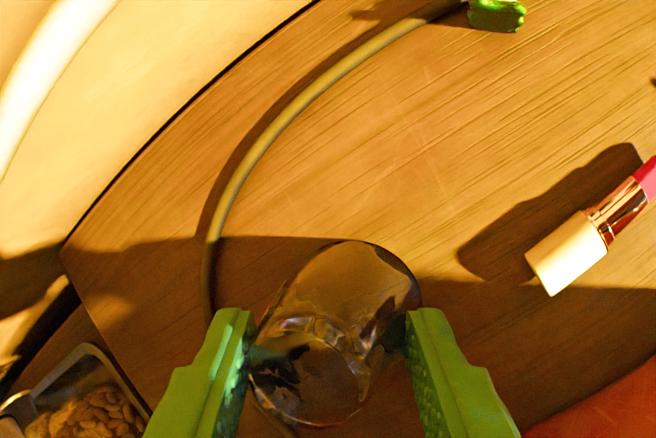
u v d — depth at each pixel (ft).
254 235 0.549
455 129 0.459
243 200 0.543
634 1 0.344
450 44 0.439
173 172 0.565
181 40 0.403
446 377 0.306
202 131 0.541
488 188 0.462
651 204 0.403
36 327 1.099
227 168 0.541
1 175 0.269
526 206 0.453
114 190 0.602
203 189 0.556
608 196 0.389
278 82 0.501
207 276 0.560
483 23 0.397
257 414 0.610
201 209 0.563
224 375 0.306
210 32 0.426
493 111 0.443
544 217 0.450
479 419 0.251
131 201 0.596
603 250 0.385
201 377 0.296
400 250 0.503
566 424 0.413
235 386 0.314
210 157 0.545
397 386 0.539
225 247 0.564
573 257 0.392
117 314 0.652
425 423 0.308
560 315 0.464
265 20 0.473
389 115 0.475
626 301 0.434
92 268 0.650
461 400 0.275
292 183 0.522
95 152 0.500
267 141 0.501
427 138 0.469
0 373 1.216
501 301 0.482
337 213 0.514
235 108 0.522
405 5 0.442
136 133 0.541
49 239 0.629
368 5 0.453
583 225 0.390
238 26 0.450
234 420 0.308
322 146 0.503
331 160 0.503
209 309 0.571
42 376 1.128
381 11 0.451
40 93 0.228
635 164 0.402
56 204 0.540
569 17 0.388
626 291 0.433
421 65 0.453
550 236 0.418
